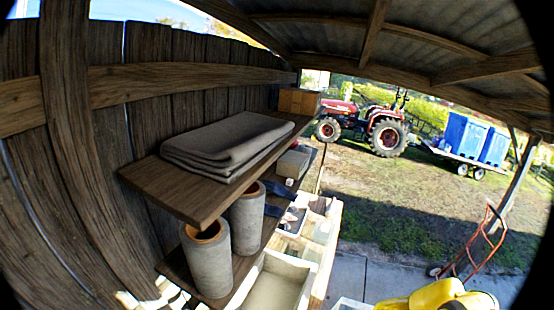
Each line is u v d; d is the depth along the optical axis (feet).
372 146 16.509
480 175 12.447
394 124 14.959
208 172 1.207
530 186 10.940
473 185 11.709
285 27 3.213
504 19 0.664
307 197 5.502
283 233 4.037
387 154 16.039
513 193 2.734
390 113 14.940
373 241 7.155
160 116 1.586
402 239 7.029
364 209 9.241
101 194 1.001
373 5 1.349
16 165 0.510
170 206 0.911
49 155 0.722
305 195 5.591
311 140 19.217
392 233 7.514
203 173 1.207
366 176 12.801
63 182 0.832
